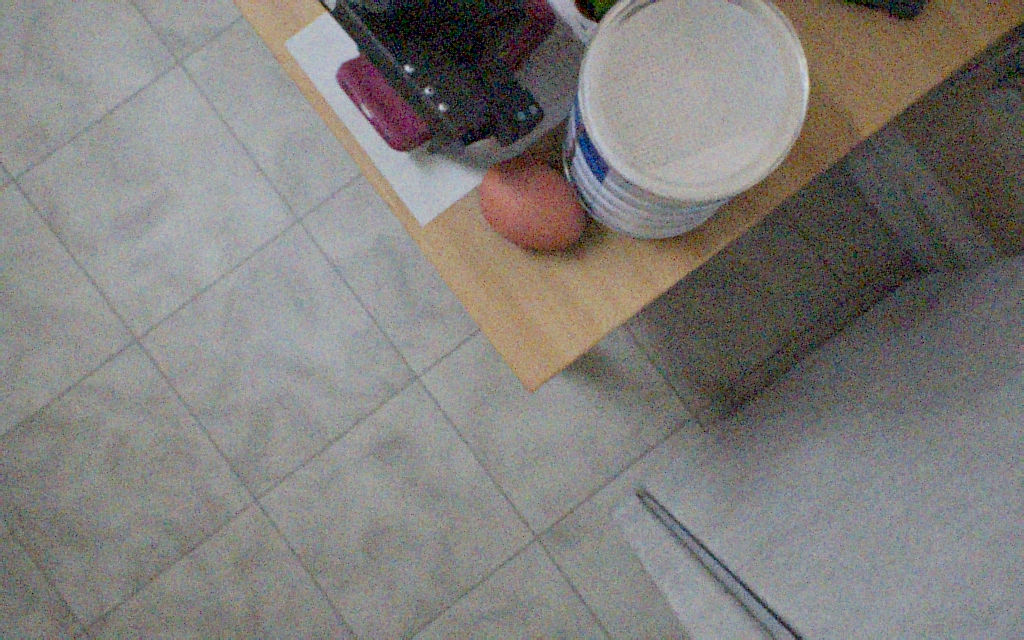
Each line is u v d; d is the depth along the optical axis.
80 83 1.436
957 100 1.119
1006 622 0.493
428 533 1.402
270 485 1.405
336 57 0.678
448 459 1.408
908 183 1.298
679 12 0.528
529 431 1.410
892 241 1.426
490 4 0.537
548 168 0.628
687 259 0.671
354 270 1.422
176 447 1.408
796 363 1.416
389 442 1.409
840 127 0.676
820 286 1.422
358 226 1.426
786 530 0.810
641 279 0.670
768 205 0.673
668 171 0.523
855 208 1.429
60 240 1.424
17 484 1.405
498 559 1.400
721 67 0.529
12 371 1.414
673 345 1.417
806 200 1.429
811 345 1.418
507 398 1.413
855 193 1.430
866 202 1.429
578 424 1.411
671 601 0.854
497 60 0.599
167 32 1.441
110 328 1.417
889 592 0.598
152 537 1.401
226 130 1.433
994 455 0.673
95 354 1.415
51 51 1.439
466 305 0.669
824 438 0.969
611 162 0.522
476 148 0.674
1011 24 0.680
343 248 1.424
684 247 0.671
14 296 1.419
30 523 1.402
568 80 0.677
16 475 1.406
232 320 1.418
